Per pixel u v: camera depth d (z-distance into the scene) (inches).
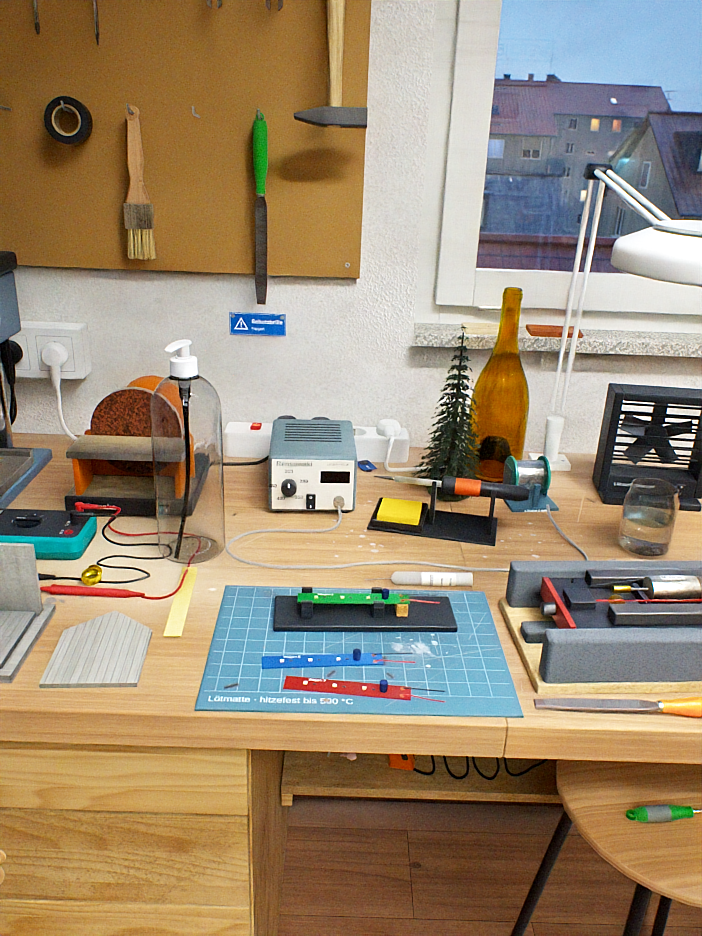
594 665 28.75
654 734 27.67
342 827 61.59
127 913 33.86
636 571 32.45
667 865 35.40
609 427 43.76
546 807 64.19
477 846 60.40
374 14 42.25
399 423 51.53
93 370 50.23
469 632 32.48
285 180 45.10
